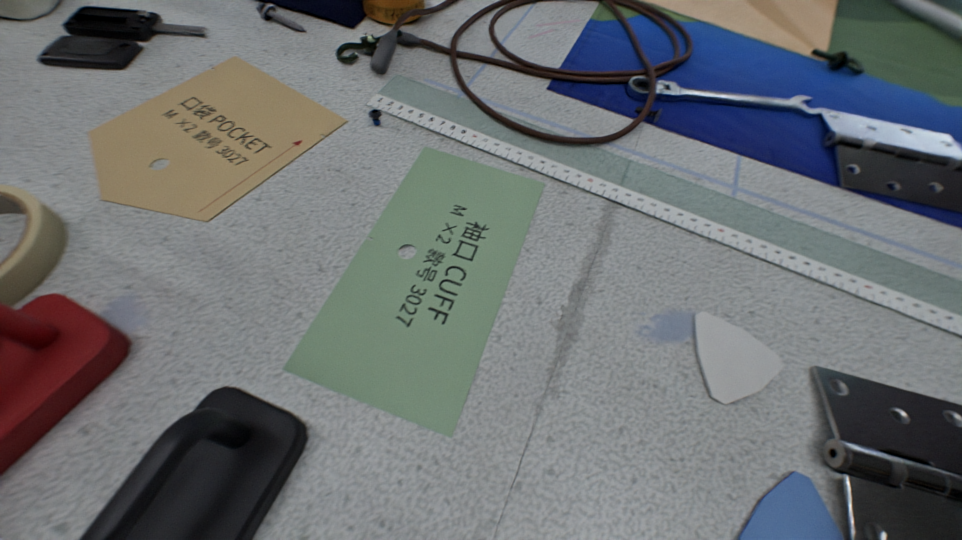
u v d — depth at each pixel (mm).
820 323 269
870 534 205
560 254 284
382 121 346
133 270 256
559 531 197
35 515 187
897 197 332
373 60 365
